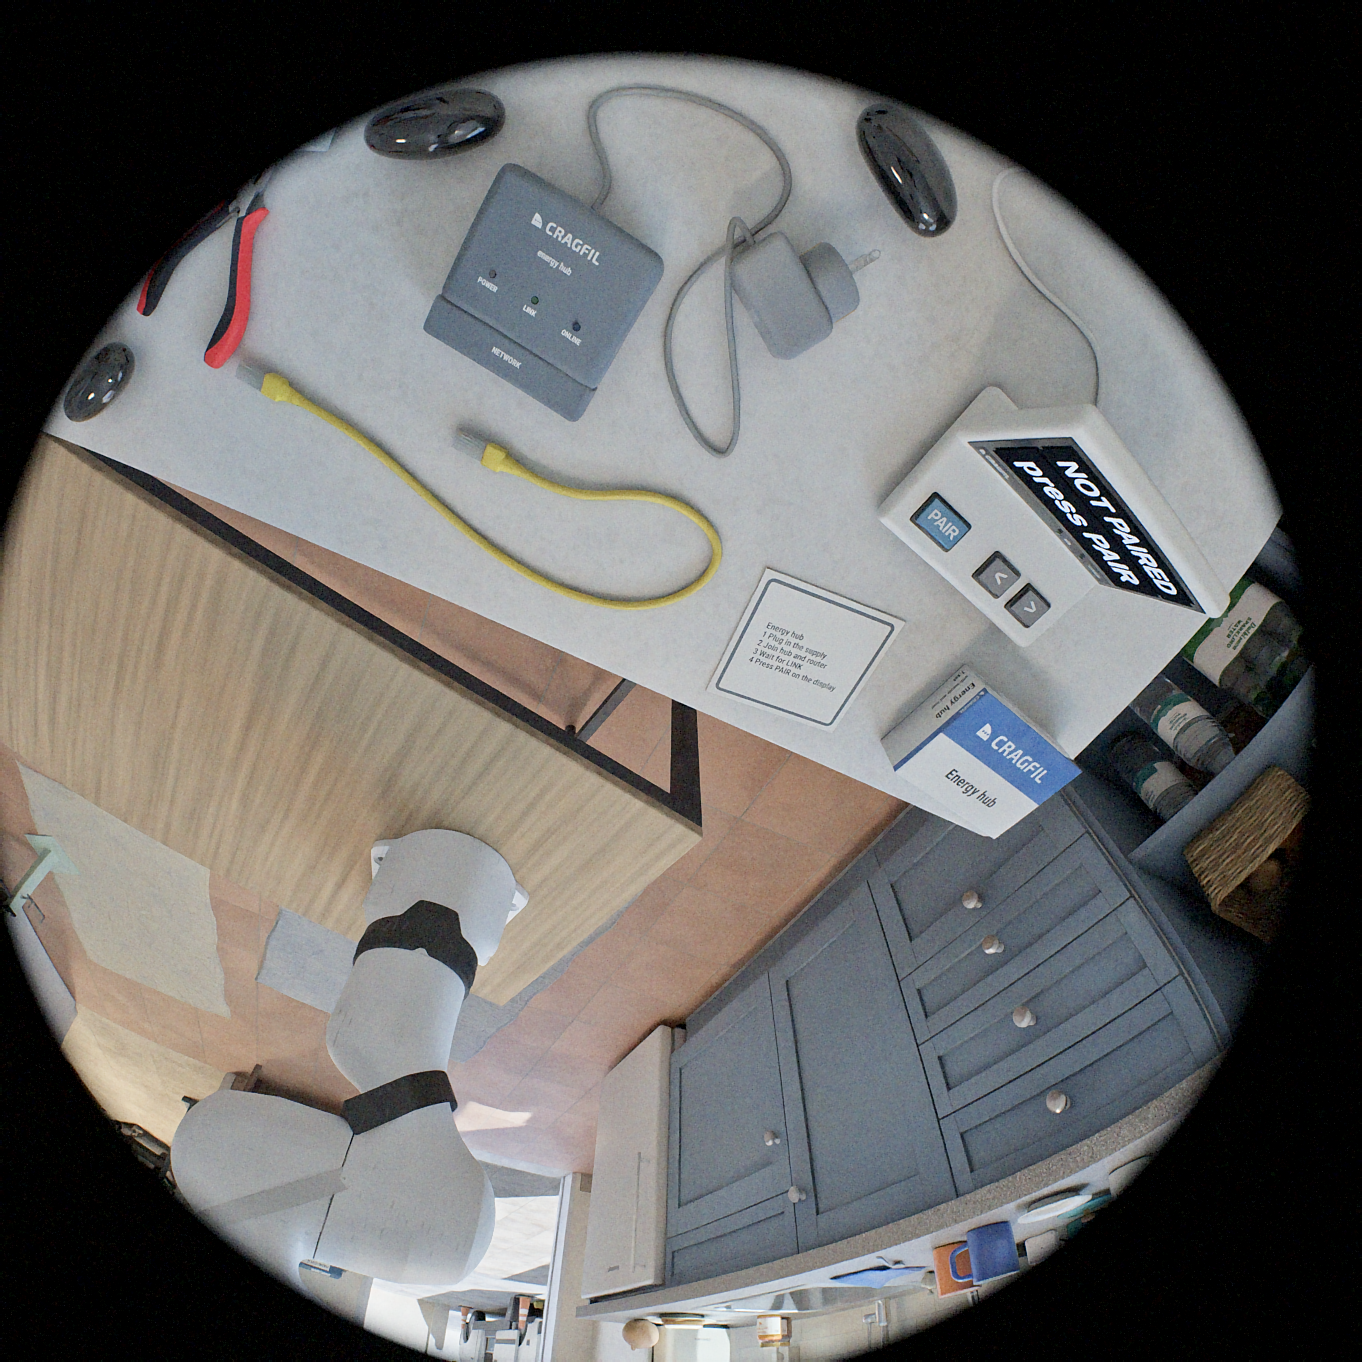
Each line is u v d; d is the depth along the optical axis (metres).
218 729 0.564
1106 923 0.825
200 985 2.254
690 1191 1.527
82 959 2.286
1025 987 0.910
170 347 0.305
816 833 1.546
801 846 1.576
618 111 0.241
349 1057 0.453
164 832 0.662
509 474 0.348
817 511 0.352
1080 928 0.863
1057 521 0.307
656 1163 1.678
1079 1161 0.658
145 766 0.601
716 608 0.392
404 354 0.311
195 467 0.348
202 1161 0.330
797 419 0.323
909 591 0.378
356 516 0.366
